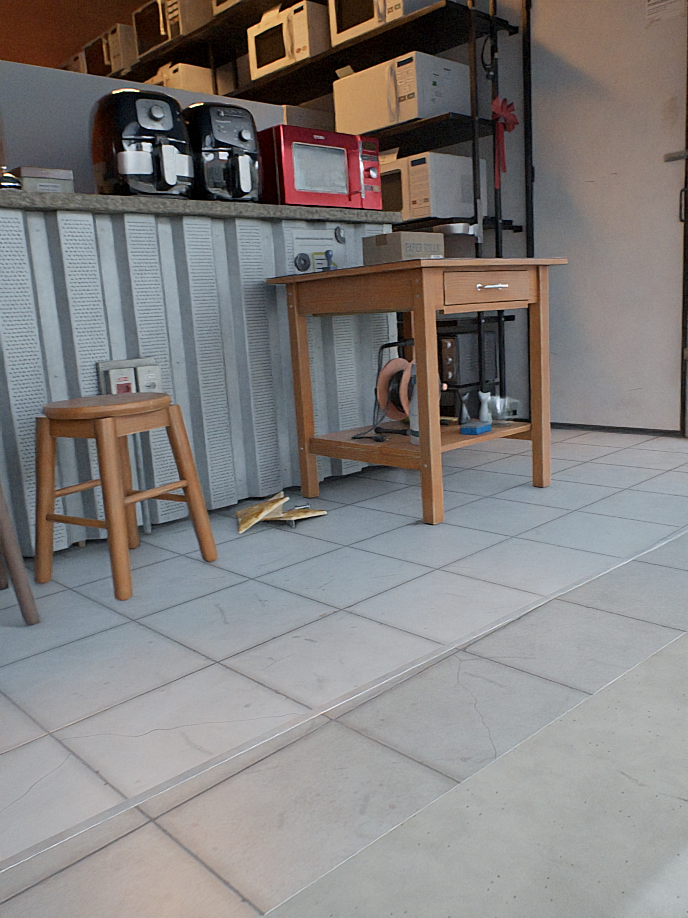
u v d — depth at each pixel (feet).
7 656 4.987
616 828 3.008
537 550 6.393
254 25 14.568
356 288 7.564
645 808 3.114
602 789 3.251
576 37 10.961
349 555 6.587
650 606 5.102
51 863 3.019
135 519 7.130
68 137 9.090
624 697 3.979
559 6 11.059
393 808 3.215
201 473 8.164
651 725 3.706
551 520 7.228
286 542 7.085
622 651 4.487
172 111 7.489
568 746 3.578
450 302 7.161
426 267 6.868
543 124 11.564
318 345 9.190
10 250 6.540
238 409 8.474
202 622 5.336
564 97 11.250
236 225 8.090
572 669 4.311
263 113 10.921
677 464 9.198
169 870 2.937
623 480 8.588
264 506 7.681
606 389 11.595
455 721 3.853
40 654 4.984
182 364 7.934
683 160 10.214
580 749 3.548
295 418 8.937
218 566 6.524
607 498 7.876
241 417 8.505
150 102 7.350
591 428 12.075
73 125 9.117
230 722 3.989
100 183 7.588
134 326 7.420
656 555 6.078
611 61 10.665
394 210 12.038
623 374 11.357
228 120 8.078
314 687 4.303
